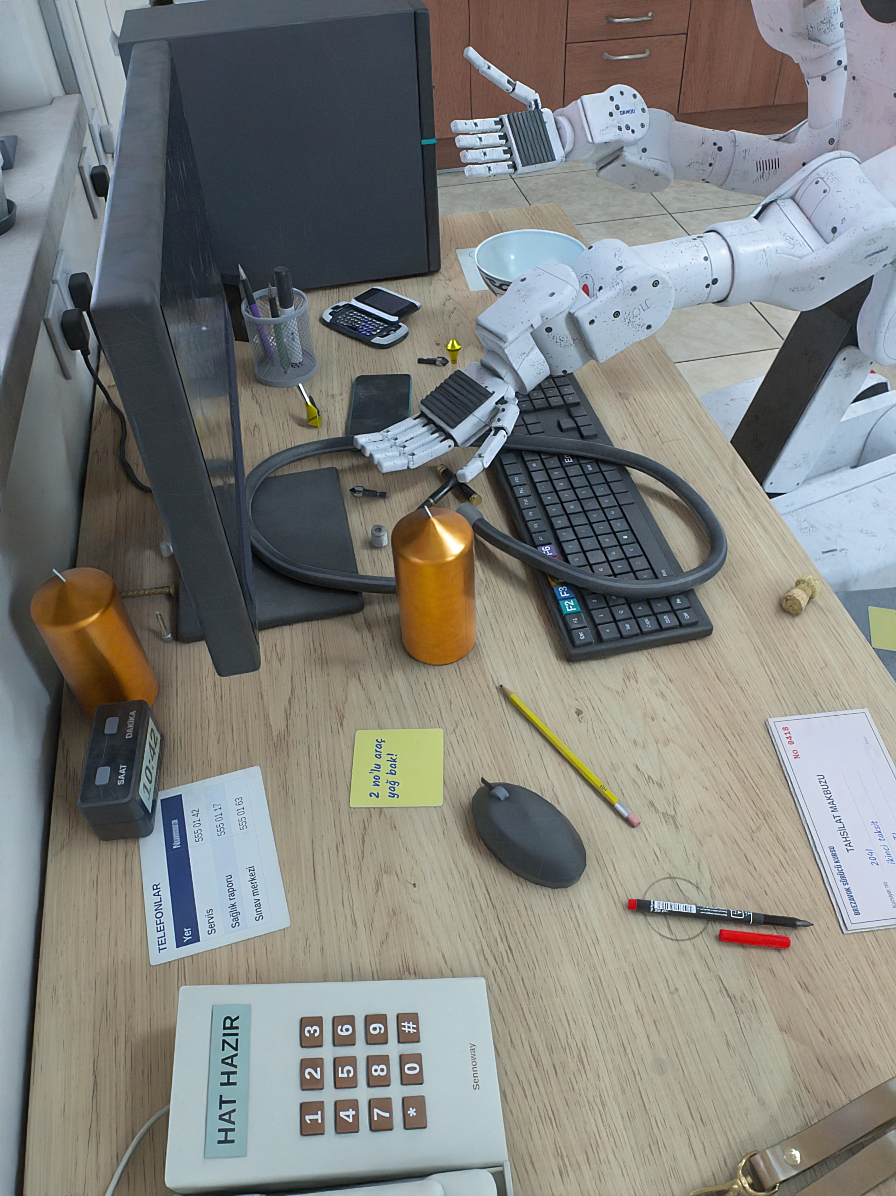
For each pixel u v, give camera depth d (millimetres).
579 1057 599
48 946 664
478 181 3385
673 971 636
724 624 857
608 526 925
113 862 710
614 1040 605
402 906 678
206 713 808
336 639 863
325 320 1255
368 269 1316
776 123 3575
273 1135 532
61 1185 553
